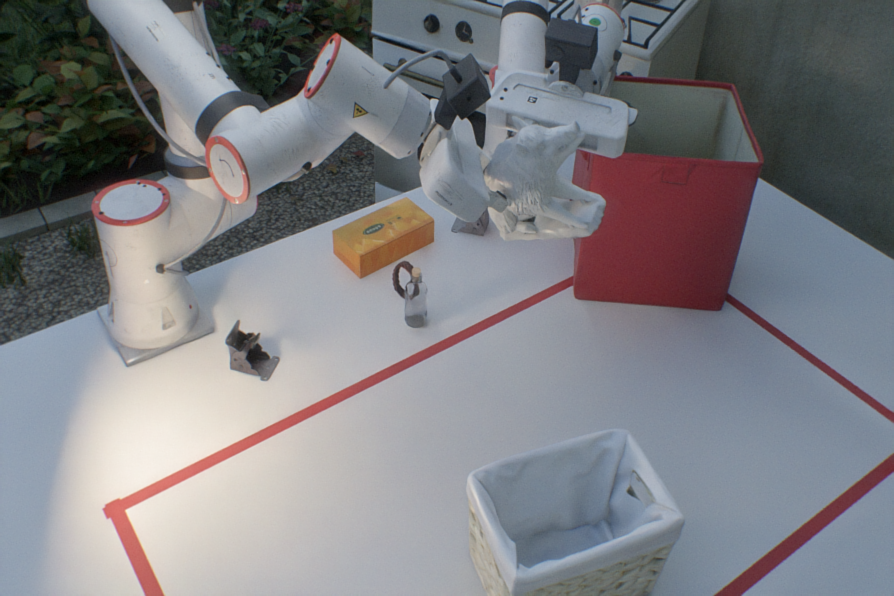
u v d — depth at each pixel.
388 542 1.180
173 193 1.383
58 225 3.149
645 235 1.489
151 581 1.119
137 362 1.409
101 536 1.166
